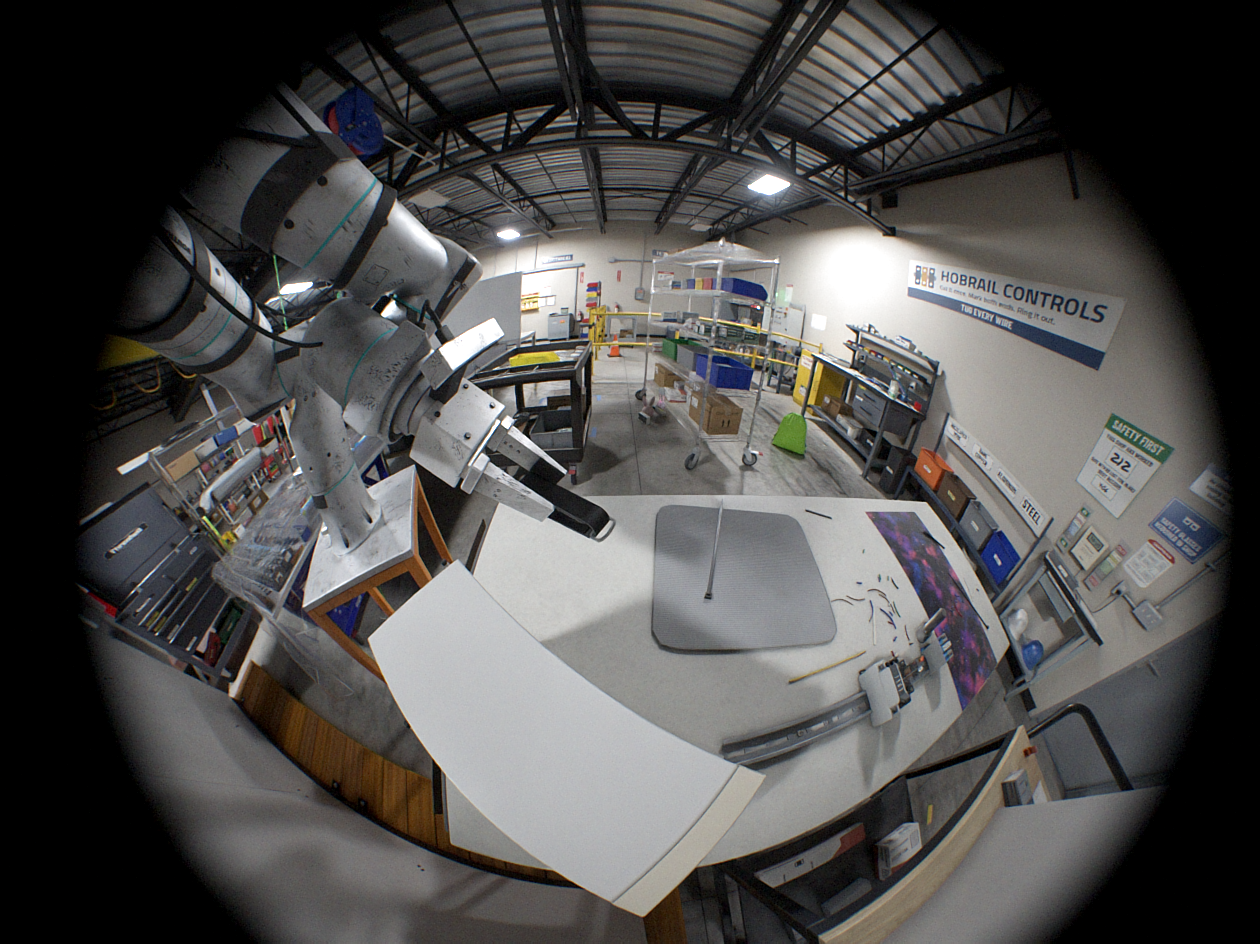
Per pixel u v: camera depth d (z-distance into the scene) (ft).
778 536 1.515
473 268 0.655
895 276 5.101
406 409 0.585
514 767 0.317
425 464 0.703
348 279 0.219
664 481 6.963
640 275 20.974
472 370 6.543
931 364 5.178
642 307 23.408
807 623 1.124
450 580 0.581
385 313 0.519
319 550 0.975
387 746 1.849
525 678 0.451
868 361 8.999
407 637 0.447
